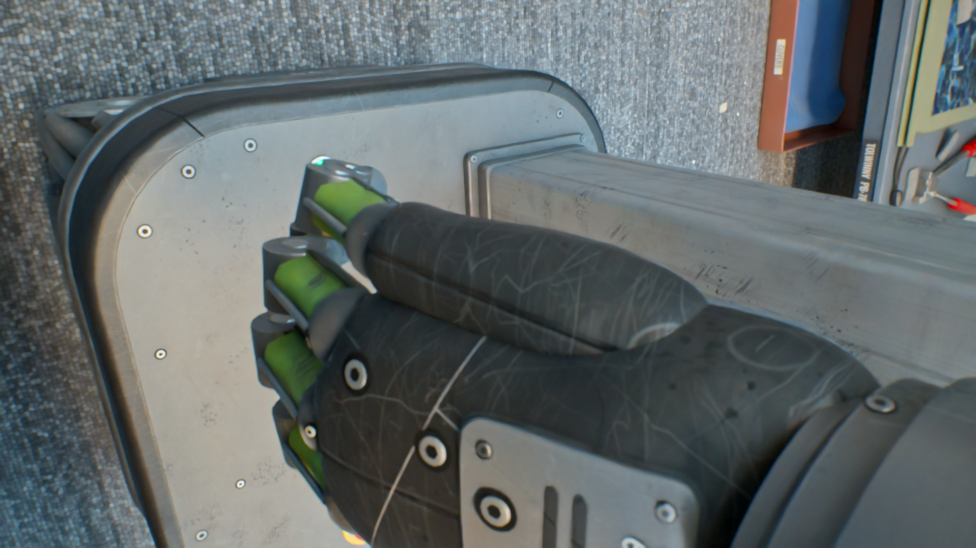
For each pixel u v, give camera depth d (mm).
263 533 474
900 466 72
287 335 169
